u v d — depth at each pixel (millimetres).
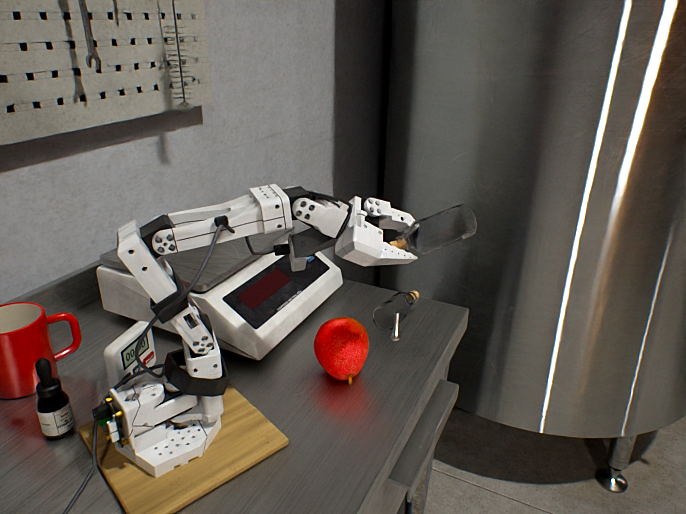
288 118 1383
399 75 1477
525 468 1687
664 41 1051
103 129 882
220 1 1074
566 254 1260
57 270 854
